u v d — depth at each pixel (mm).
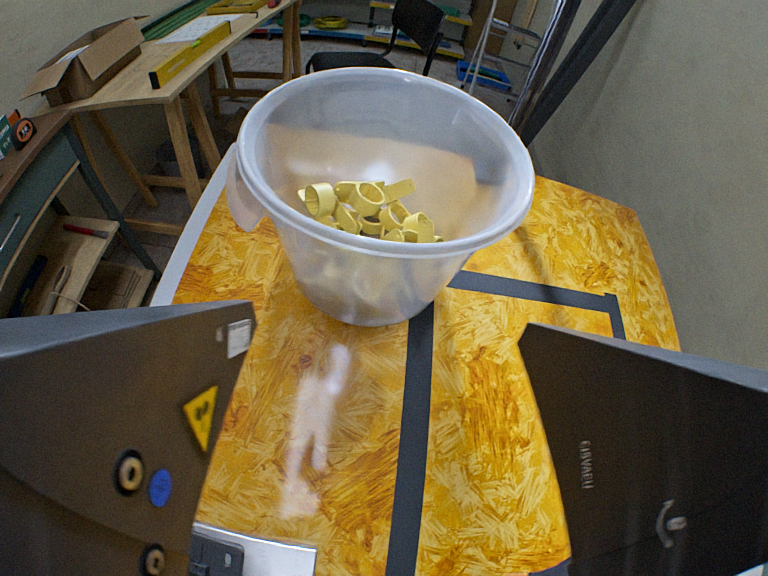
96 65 557
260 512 269
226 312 81
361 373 349
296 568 233
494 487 302
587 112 1259
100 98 601
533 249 462
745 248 463
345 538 267
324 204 340
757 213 411
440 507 289
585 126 1284
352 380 344
